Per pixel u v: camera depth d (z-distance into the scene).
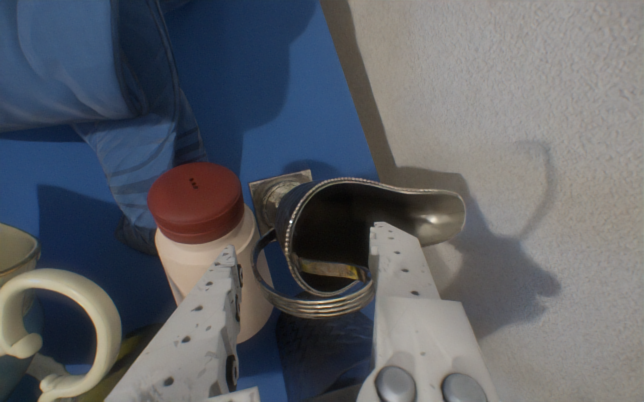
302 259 0.104
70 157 0.178
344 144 0.238
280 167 0.222
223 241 0.127
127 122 0.157
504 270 0.253
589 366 0.218
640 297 0.166
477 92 0.202
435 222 0.133
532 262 0.223
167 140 0.158
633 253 0.160
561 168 0.174
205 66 0.196
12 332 0.114
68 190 0.180
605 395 0.216
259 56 0.207
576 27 0.140
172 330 0.068
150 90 0.152
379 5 0.248
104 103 0.120
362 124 0.362
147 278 0.201
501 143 0.202
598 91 0.143
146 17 0.135
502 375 0.327
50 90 0.111
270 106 0.214
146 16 0.135
